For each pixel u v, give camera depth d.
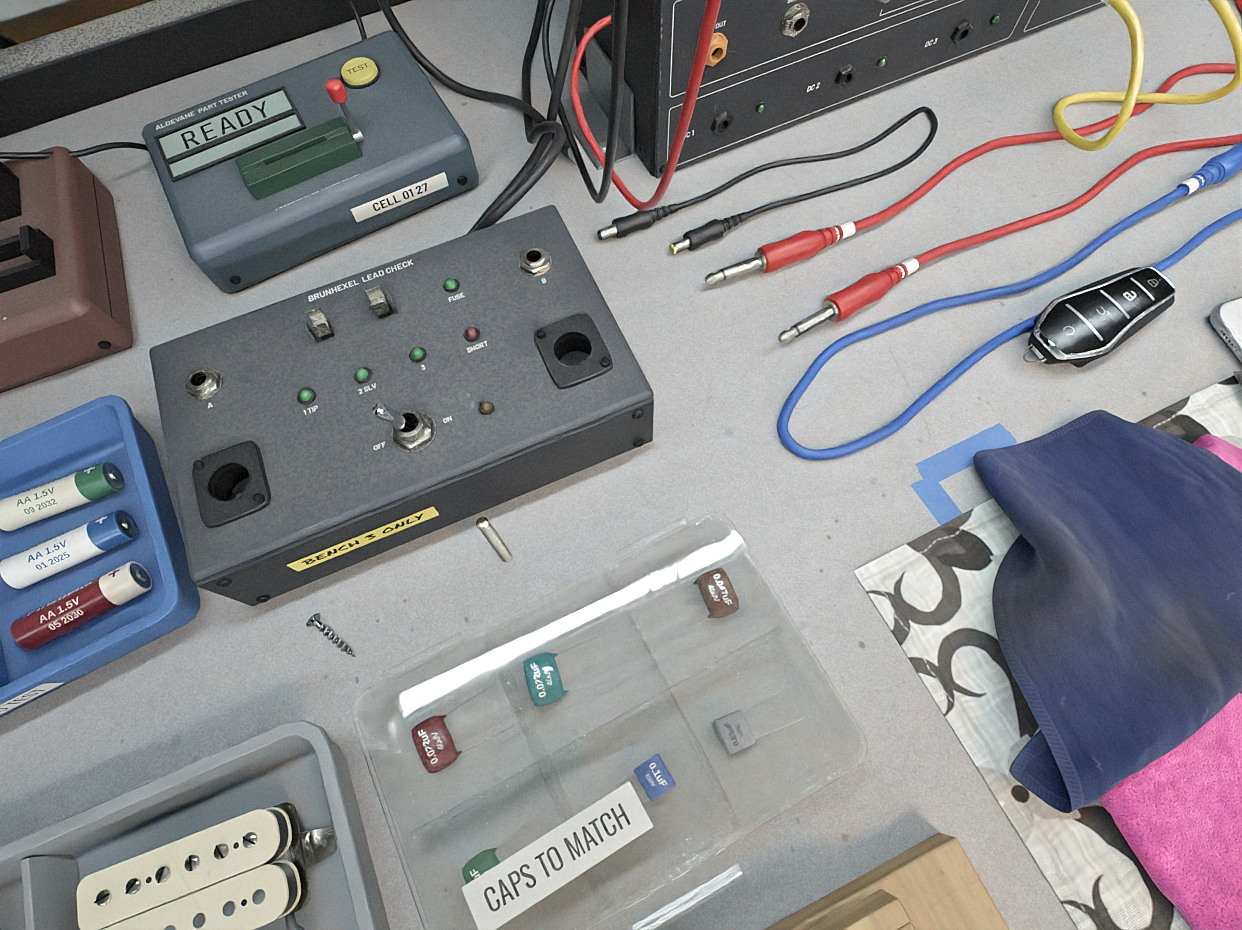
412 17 0.433
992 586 0.280
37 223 0.321
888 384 0.319
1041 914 0.236
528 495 0.303
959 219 0.356
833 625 0.276
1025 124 0.381
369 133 0.343
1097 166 0.368
